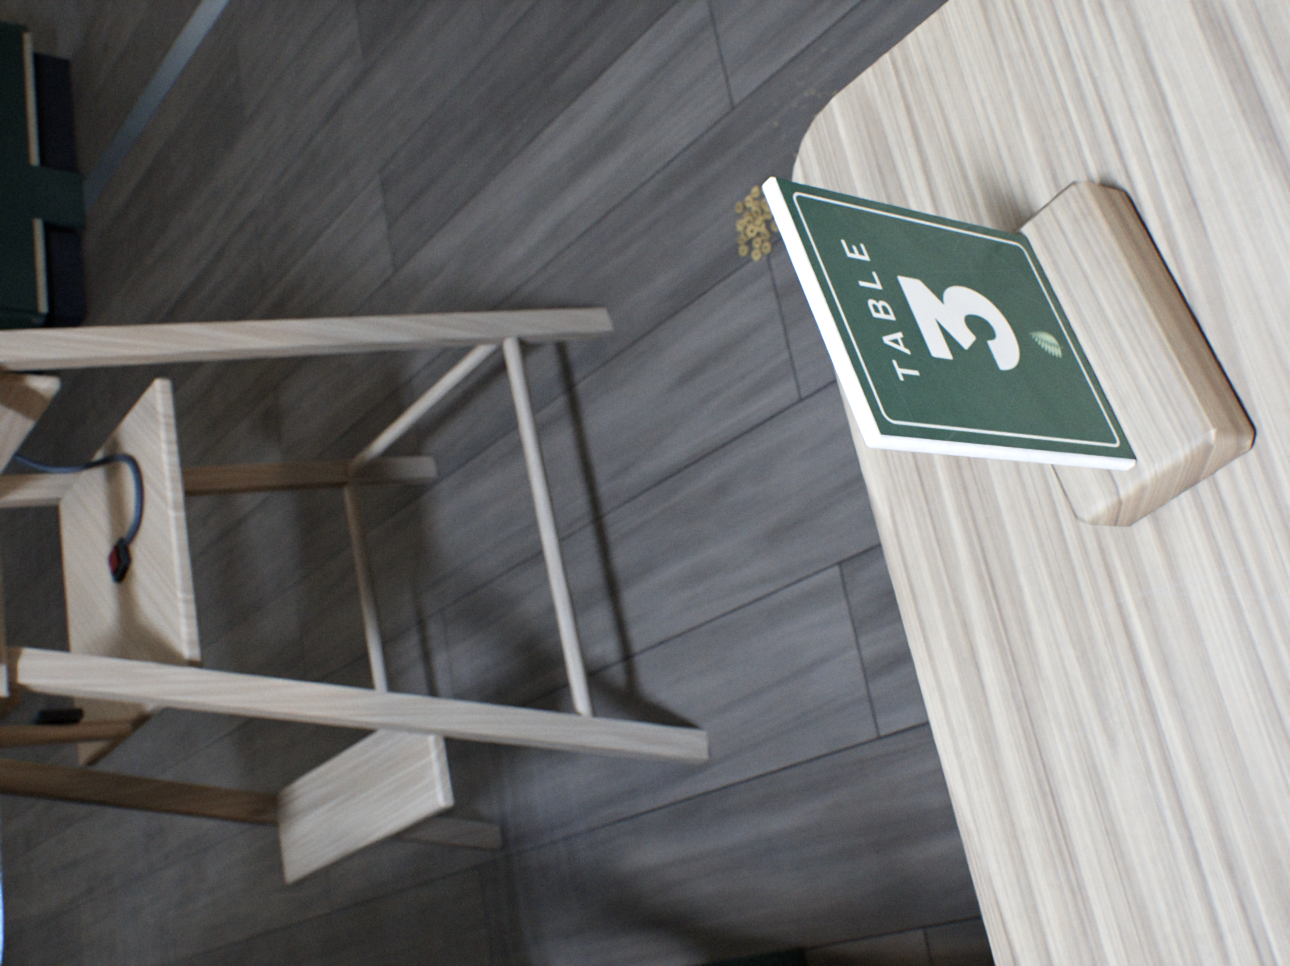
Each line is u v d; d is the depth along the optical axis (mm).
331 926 2332
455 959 2040
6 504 1732
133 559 1537
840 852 1485
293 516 2524
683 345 1726
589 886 1809
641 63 1821
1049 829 398
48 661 1319
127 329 1484
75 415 3486
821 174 481
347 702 1450
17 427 1518
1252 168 362
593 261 1877
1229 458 357
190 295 2955
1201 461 353
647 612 1750
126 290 3255
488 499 2040
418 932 2122
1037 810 401
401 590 2217
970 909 1354
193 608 1436
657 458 1752
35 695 3608
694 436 1701
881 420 305
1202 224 372
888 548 449
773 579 1584
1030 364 352
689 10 1752
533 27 2018
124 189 3303
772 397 1601
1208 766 362
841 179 474
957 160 436
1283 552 351
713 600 1659
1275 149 358
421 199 2236
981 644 419
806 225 329
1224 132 369
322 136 2519
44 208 3451
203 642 2802
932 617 434
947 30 442
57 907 3387
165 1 3164
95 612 1622
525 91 2025
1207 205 371
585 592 1850
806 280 321
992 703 415
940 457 435
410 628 2189
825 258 326
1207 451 348
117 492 1588
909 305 336
